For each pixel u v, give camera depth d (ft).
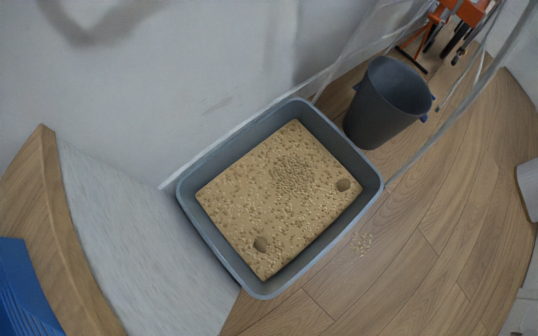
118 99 0.743
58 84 0.452
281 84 1.724
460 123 2.291
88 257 0.399
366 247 1.716
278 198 1.749
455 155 2.089
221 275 1.334
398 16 2.114
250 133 1.727
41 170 0.367
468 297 1.420
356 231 1.771
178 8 0.619
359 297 1.545
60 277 0.273
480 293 1.412
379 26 2.018
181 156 1.507
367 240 1.721
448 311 1.393
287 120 2.027
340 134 1.677
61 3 0.272
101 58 0.540
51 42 0.331
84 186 0.581
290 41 1.300
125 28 0.527
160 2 0.544
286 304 1.533
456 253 1.642
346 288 1.581
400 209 1.844
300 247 1.612
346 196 1.764
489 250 1.610
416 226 1.777
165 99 0.974
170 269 0.806
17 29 0.197
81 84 0.540
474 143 2.180
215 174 1.819
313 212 1.718
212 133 1.586
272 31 1.104
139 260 0.640
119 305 0.381
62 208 0.390
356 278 1.613
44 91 0.415
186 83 0.999
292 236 1.633
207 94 1.193
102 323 0.273
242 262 1.572
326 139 1.880
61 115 0.540
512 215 1.761
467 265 1.575
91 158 0.741
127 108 0.821
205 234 1.374
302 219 1.690
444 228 1.757
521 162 2.116
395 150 2.078
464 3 1.143
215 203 1.726
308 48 1.520
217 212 1.690
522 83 3.030
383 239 1.740
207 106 1.285
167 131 1.179
